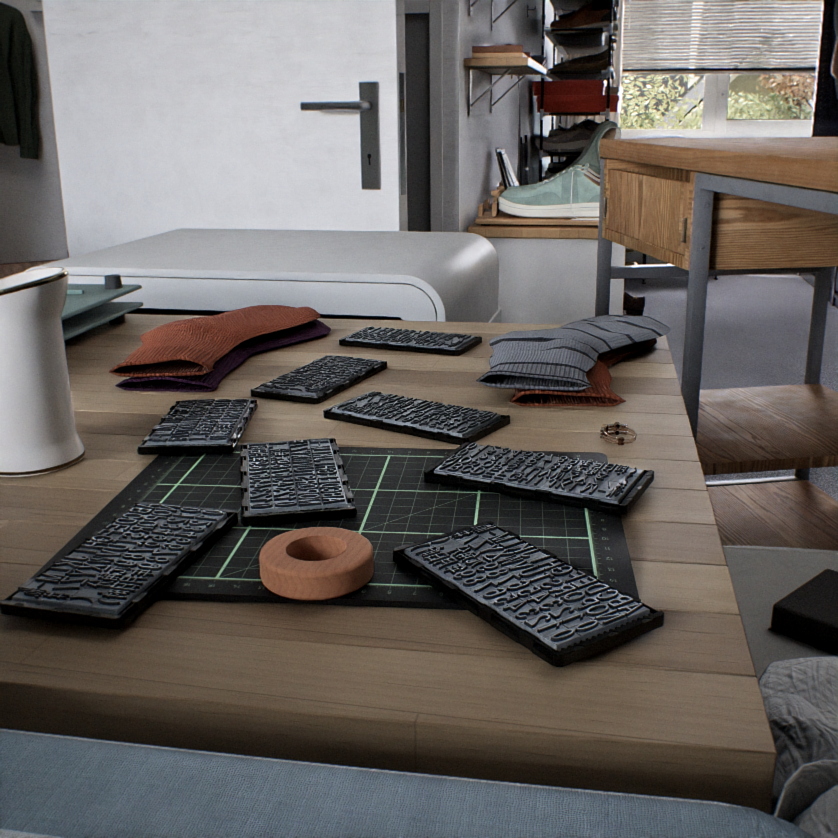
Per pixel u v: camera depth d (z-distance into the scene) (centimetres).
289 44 196.7
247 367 73.4
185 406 61.8
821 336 209.9
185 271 111.0
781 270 204.3
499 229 228.6
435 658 34.5
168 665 34.2
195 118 210.5
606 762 30.1
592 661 34.1
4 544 43.8
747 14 620.4
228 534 43.9
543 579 38.2
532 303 233.5
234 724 32.1
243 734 32.1
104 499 48.8
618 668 33.7
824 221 156.8
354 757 31.6
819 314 208.4
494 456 51.5
